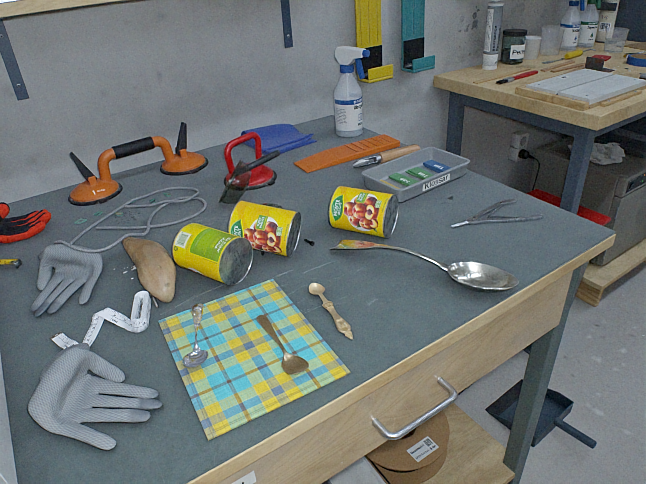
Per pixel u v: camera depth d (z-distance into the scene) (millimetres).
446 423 1234
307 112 1426
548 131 2171
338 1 1330
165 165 1153
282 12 1248
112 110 1125
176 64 1162
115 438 525
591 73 1460
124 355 636
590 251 790
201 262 729
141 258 749
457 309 676
